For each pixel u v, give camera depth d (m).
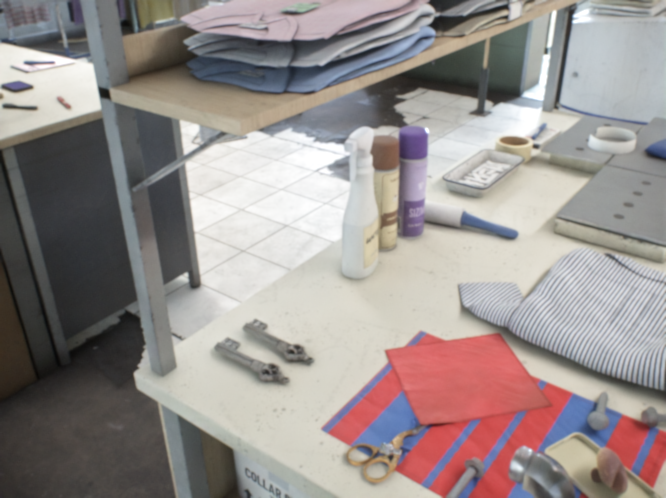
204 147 0.748
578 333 1.054
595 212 1.405
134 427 2.177
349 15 0.791
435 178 1.699
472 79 5.576
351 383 1.012
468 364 1.045
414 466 0.867
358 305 1.197
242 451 0.928
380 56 0.849
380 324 1.145
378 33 0.831
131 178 0.869
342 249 1.271
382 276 1.284
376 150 1.264
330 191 3.803
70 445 2.110
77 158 2.248
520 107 5.144
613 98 2.149
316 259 1.344
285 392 0.996
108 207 2.410
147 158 2.489
